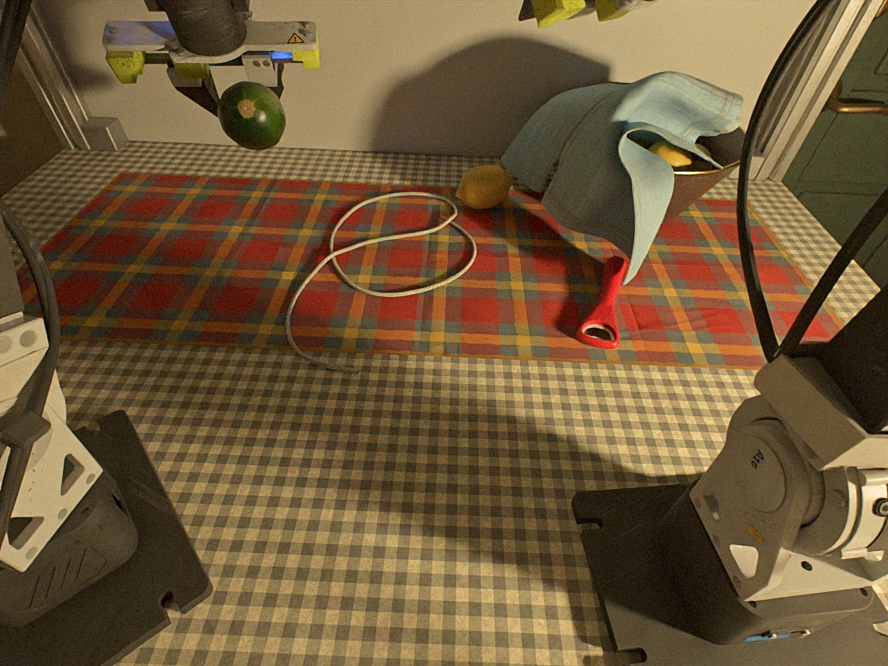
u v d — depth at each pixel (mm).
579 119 515
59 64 666
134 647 287
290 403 417
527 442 397
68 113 689
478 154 754
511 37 639
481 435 401
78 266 536
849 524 204
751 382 450
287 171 703
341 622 302
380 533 342
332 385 432
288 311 490
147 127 740
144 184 663
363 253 569
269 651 290
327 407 415
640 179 461
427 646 295
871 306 183
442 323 491
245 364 446
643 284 545
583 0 302
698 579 290
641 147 515
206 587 305
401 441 394
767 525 233
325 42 650
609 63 658
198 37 368
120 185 660
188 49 381
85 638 284
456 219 627
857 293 548
